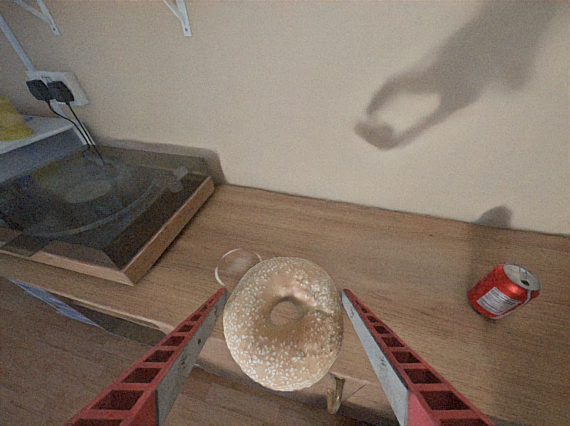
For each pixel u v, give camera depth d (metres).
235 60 0.498
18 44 0.592
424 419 0.064
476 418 0.062
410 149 0.536
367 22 0.403
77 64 0.595
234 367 0.574
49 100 0.659
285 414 0.823
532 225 0.590
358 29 0.413
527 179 0.516
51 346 0.981
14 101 0.741
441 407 0.071
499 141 0.478
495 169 0.519
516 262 0.506
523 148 0.476
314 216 0.621
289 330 0.134
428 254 0.522
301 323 0.139
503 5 0.349
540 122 0.438
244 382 0.713
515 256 0.520
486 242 0.554
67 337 1.011
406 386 0.073
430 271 0.485
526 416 0.301
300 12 0.416
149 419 0.067
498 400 0.314
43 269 0.473
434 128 0.493
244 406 0.839
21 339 0.999
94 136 0.760
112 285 0.447
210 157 0.700
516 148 0.479
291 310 0.414
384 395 0.403
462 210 0.611
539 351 0.364
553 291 0.450
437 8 0.370
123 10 0.483
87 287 0.442
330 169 0.626
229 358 0.511
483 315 0.410
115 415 0.061
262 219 0.608
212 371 0.721
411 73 0.437
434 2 0.366
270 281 0.149
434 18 0.378
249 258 0.505
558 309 0.420
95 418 0.060
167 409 0.076
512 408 0.307
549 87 0.400
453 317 0.407
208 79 0.540
